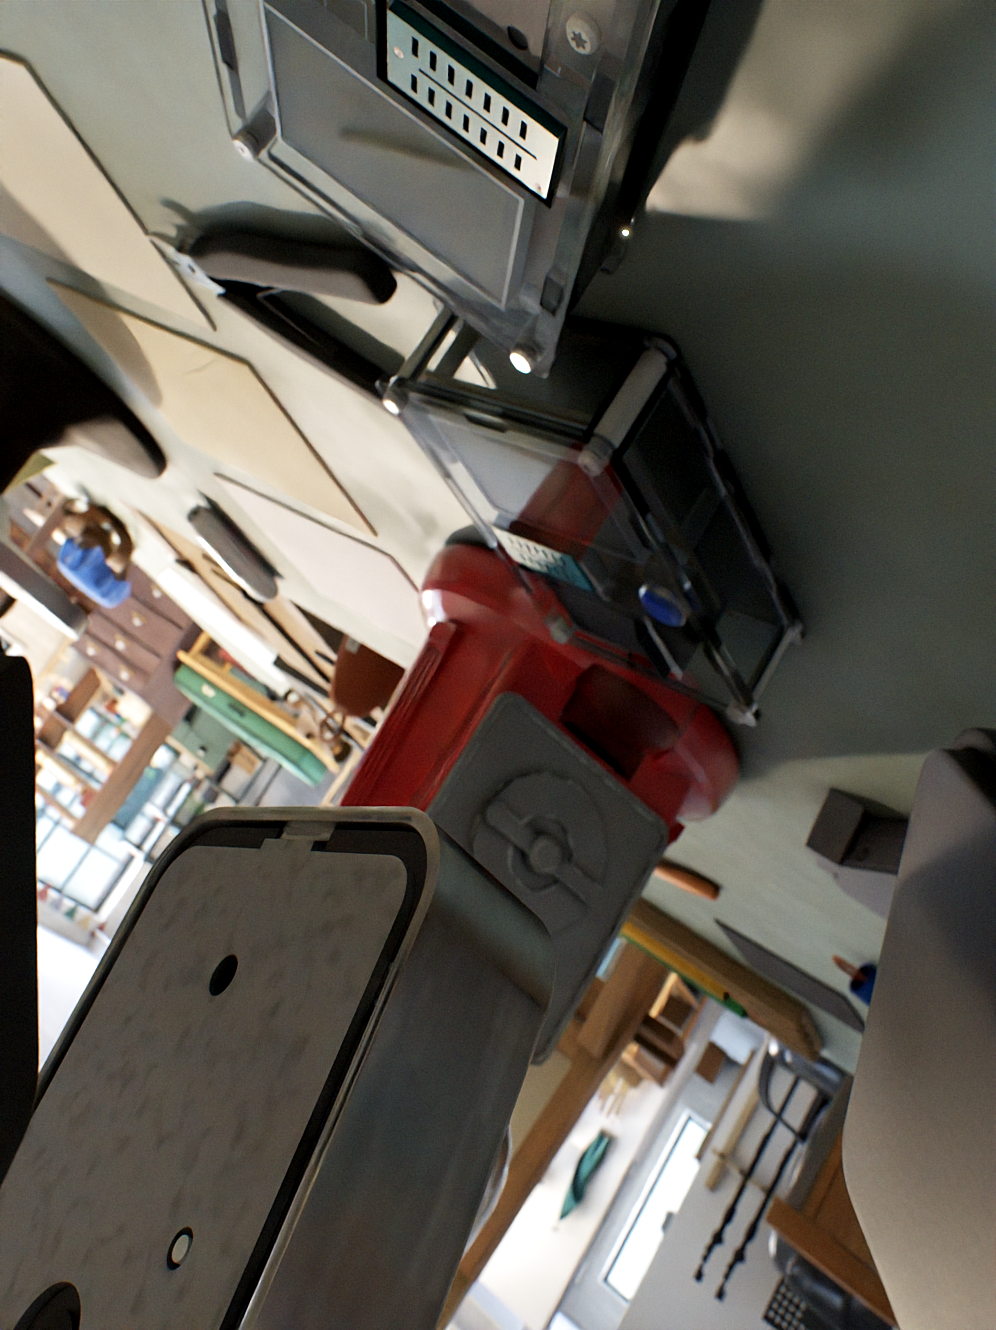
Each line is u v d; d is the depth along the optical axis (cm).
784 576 31.1
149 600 828.5
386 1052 10.3
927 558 26.1
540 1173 171.9
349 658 86.0
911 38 16.1
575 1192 797.6
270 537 67.4
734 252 21.9
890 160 17.9
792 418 25.0
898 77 16.7
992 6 15.0
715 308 23.6
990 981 6.4
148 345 51.2
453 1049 10.9
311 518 58.3
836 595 30.2
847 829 41.8
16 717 6.8
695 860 89.8
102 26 30.7
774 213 20.4
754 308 22.8
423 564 52.4
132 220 40.1
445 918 10.9
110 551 142.1
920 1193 7.1
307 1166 10.1
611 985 176.5
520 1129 182.7
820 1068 388.9
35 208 45.8
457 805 40.5
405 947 10.7
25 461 67.8
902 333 20.8
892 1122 7.5
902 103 17.0
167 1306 10.1
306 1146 10.2
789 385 24.1
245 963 12.2
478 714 41.6
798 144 18.8
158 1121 11.7
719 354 24.8
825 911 56.9
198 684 786.9
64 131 37.6
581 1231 789.9
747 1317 490.7
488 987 11.2
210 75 29.1
